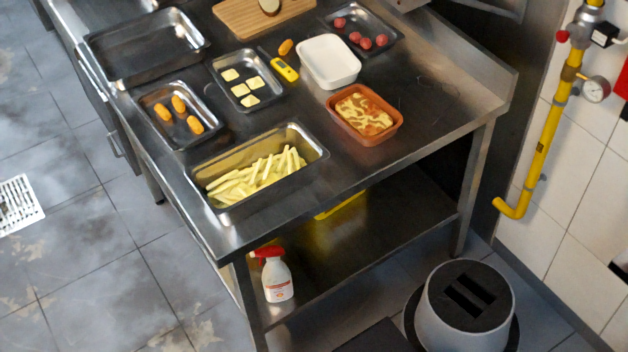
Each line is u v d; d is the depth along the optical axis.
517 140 1.991
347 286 2.355
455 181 2.435
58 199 2.684
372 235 2.142
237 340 2.231
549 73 1.734
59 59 3.306
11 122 3.007
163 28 2.038
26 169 2.804
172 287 2.382
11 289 2.402
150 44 1.989
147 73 1.844
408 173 2.316
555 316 2.245
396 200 2.236
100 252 2.499
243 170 1.582
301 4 2.074
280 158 1.626
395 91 1.808
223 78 1.869
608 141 1.666
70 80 3.191
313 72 1.804
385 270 2.394
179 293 2.364
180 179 1.621
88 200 2.674
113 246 2.515
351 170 1.619
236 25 2.012
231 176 1.569
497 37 1.849
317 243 2.129
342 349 1.595
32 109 3.060
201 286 2.379
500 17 1.799
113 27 1.955
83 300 2.360
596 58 1.570
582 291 2.065
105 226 2.581
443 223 2.180
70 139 2.916
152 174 2.386
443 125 1.712
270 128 1.590
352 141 1.686
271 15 2.029
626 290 1.875
